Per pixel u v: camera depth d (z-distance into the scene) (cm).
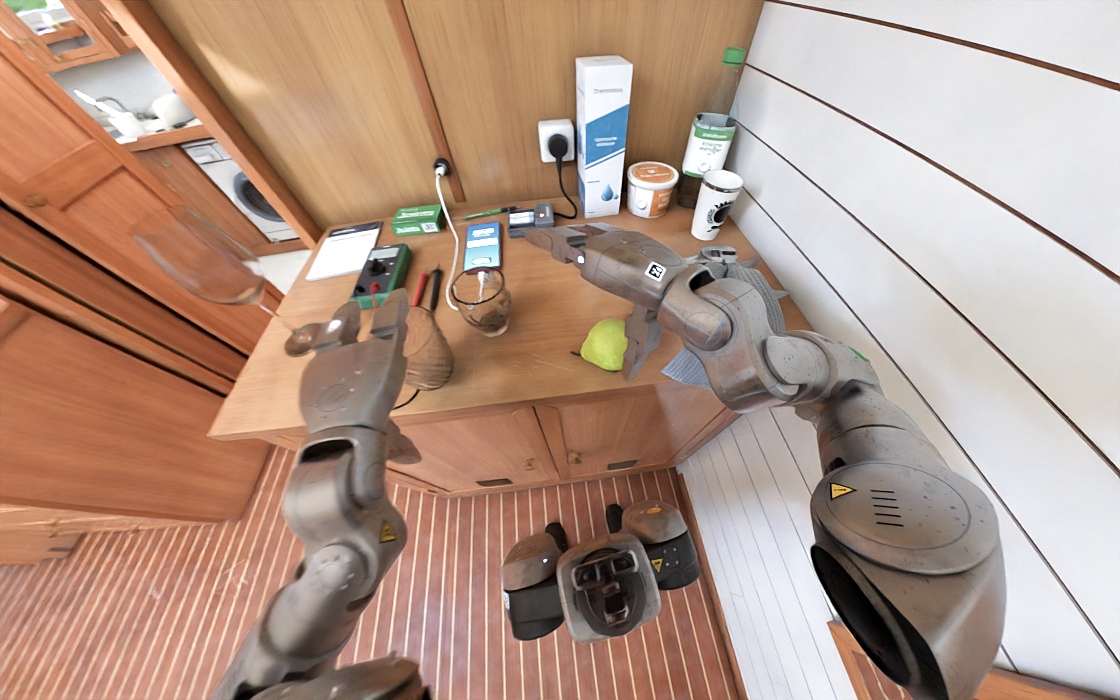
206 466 97.1
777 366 18.7
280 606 17.6
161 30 34.7
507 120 53.7
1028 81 19.4
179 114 139.0
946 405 28.2
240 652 17.3
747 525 68.7
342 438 20.1
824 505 14.3
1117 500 17.5
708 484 88.4
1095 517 18.5
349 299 46.9
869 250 34.6
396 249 53.5
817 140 39.2
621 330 36.8
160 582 93.0
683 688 79.3
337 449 23.4
